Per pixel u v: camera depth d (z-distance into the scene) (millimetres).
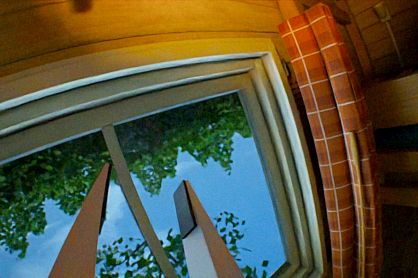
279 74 451
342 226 422
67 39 271
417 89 307
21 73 215
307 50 395
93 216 60
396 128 481
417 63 661
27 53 237
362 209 375
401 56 762
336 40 342
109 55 283
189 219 89
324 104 405
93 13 295
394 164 403
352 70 352
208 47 355
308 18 373
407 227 695
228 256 74
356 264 424
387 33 785
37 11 244
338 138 404
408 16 644
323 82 395
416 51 678
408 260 566
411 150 358
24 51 234
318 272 503
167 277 343
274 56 452
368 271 383
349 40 959
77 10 280
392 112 380
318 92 406
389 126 397
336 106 399
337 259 434
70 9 274
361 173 371
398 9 674
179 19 381
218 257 71
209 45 357
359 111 365
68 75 235
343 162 408
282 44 550
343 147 403
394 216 806
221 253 74
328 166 426
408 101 335
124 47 297
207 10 422
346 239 418
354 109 355
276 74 458
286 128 494
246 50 405
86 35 287
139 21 338
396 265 594
